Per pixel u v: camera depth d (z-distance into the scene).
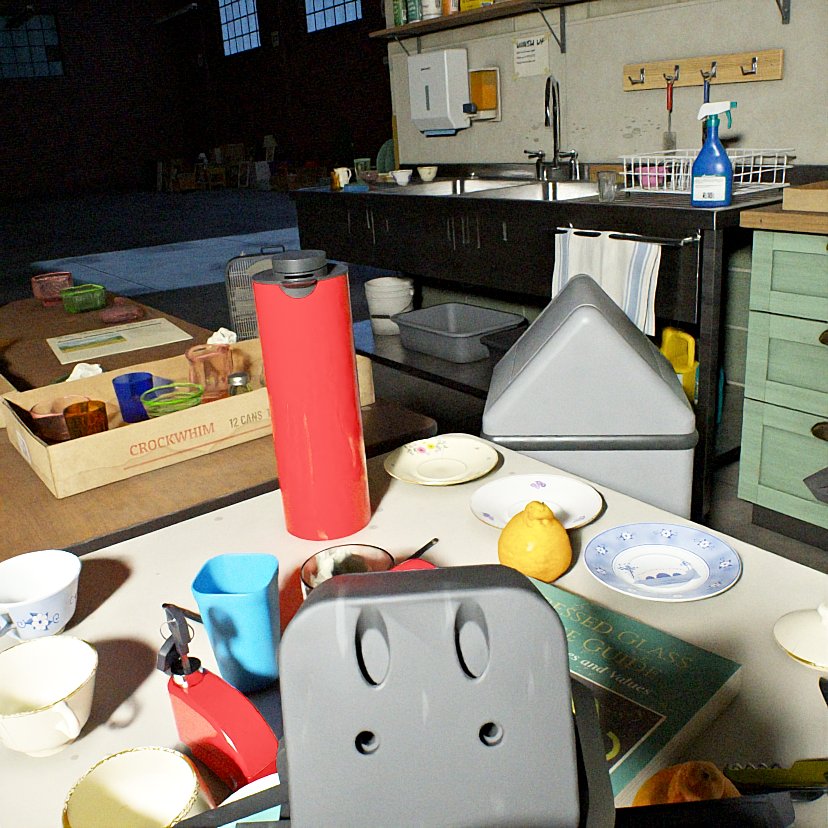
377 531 0.914
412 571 0.154
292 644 0.131
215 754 0.555
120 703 0.661
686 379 2.685
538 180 3.332
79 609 0.802
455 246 2.958
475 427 3.254
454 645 0.131
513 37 3.348
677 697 0.581
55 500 1.057
